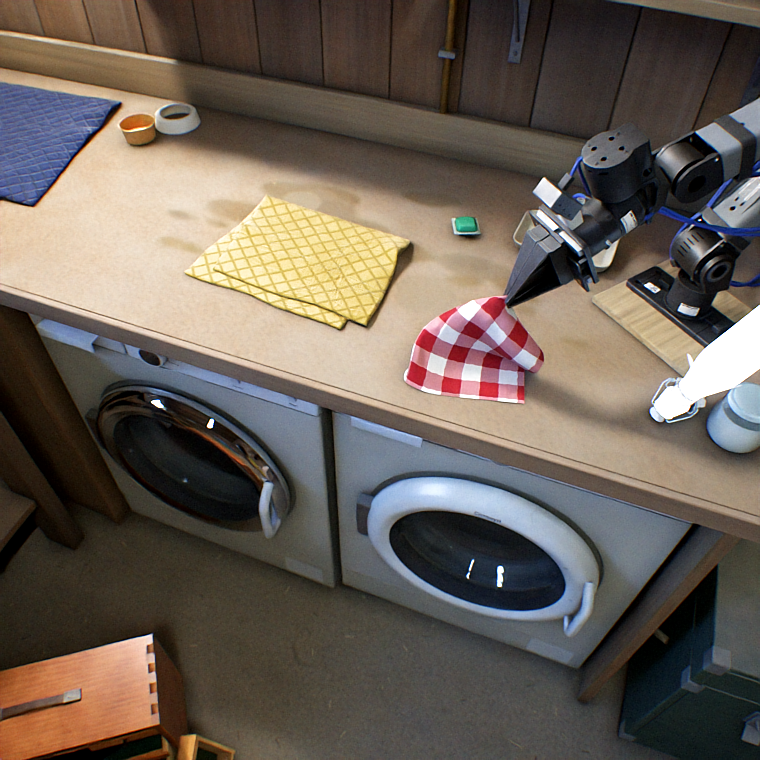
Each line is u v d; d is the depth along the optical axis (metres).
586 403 0.918
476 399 0.919
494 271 1.101
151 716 1.199
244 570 1.690
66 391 1.409
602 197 0.776
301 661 1.543
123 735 1.187
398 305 1.041
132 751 1.277
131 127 1.370
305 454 1.217
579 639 1.404
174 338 0.984
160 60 1.411
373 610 1.628
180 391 1.236
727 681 1.062
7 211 1.190
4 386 1.418
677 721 1.248
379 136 1.353
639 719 1.312
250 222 1.156
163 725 1.216
